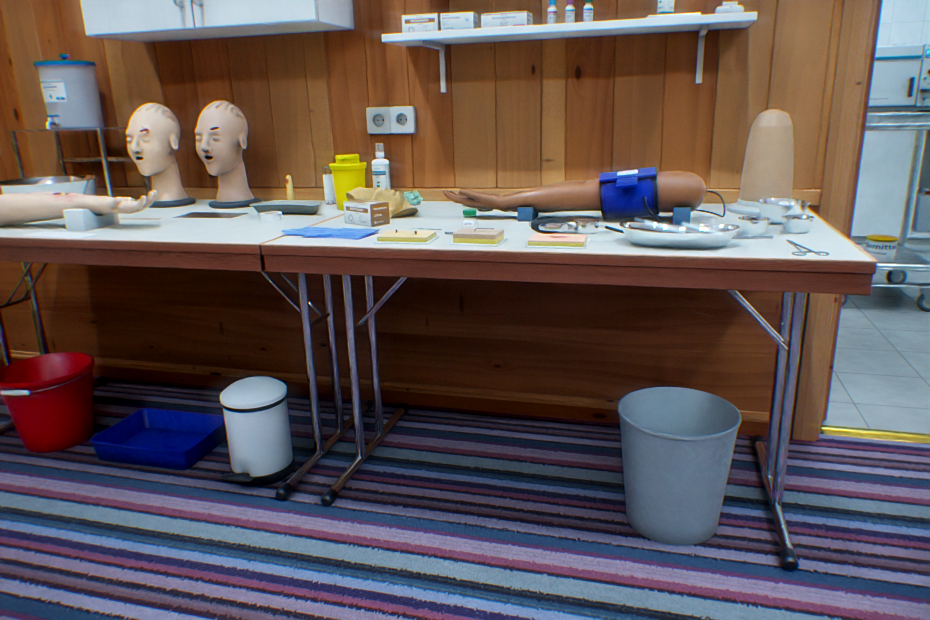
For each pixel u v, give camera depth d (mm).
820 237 1505
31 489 2014
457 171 2226
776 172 1787
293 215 2048
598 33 1922
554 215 1905
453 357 2423
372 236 1676
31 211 1919
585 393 2328
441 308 2381
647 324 2203
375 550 1689
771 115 1773
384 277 2405
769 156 1783
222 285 2596
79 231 1879
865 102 1982
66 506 1921
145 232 1831
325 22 1998
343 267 1588
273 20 1978
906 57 4300
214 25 2031
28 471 2117
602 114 2057
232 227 1868
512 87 2105
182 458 2076
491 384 2413
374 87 2220
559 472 2020
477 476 2011
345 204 1859
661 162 2052
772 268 1335
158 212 2197
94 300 2782
